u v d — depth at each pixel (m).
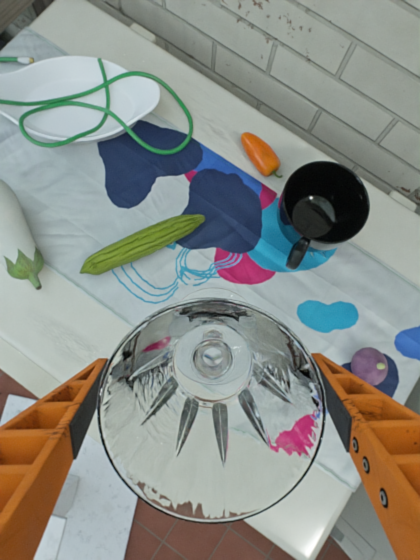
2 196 0.526
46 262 0.579
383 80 0.569
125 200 0.606
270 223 0.611
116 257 0.549
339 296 0.592
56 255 0.582
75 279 0.576
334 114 0.681
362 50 0.549
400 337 0.584
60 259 0.581
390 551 0.598
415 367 0.575
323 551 1.285
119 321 0.568
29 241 0.543
